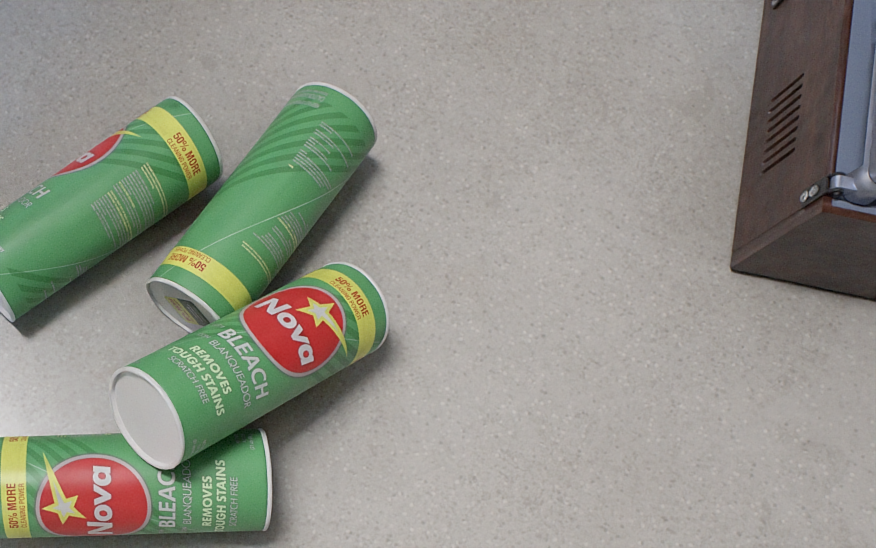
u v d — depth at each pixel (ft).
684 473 2.046
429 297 2.151
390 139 2.239
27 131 2.275
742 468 2.044
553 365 2.107
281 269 2.178
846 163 1.869
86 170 2.016
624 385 2.092
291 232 2.011
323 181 2.021
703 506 2.029
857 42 1.925
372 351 2.022
